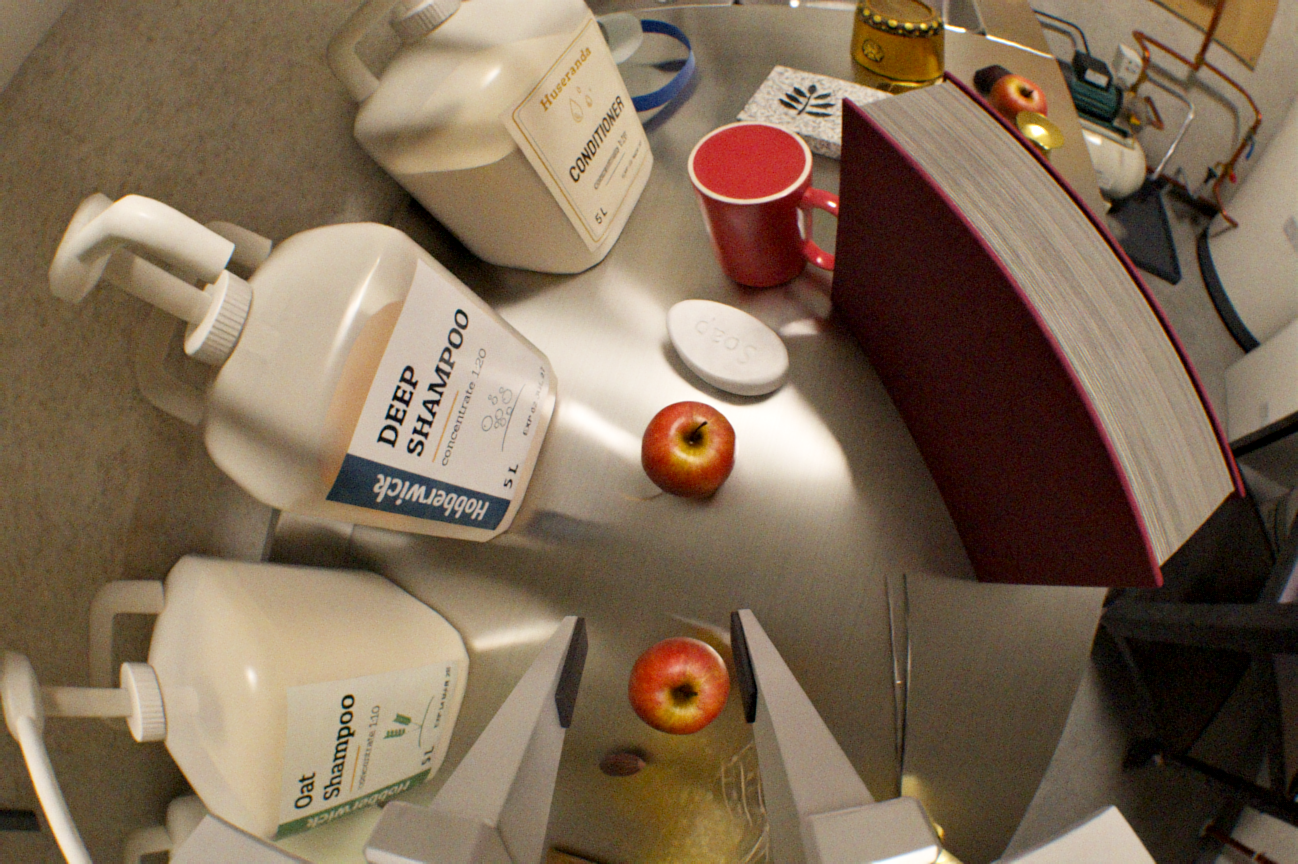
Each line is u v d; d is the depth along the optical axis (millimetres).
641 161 381
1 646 92
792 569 300
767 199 258
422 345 233
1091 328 118
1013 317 135
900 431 298
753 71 414
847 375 318
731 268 341
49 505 148
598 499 350
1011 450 172
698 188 274
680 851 269
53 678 134
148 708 142
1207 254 771
